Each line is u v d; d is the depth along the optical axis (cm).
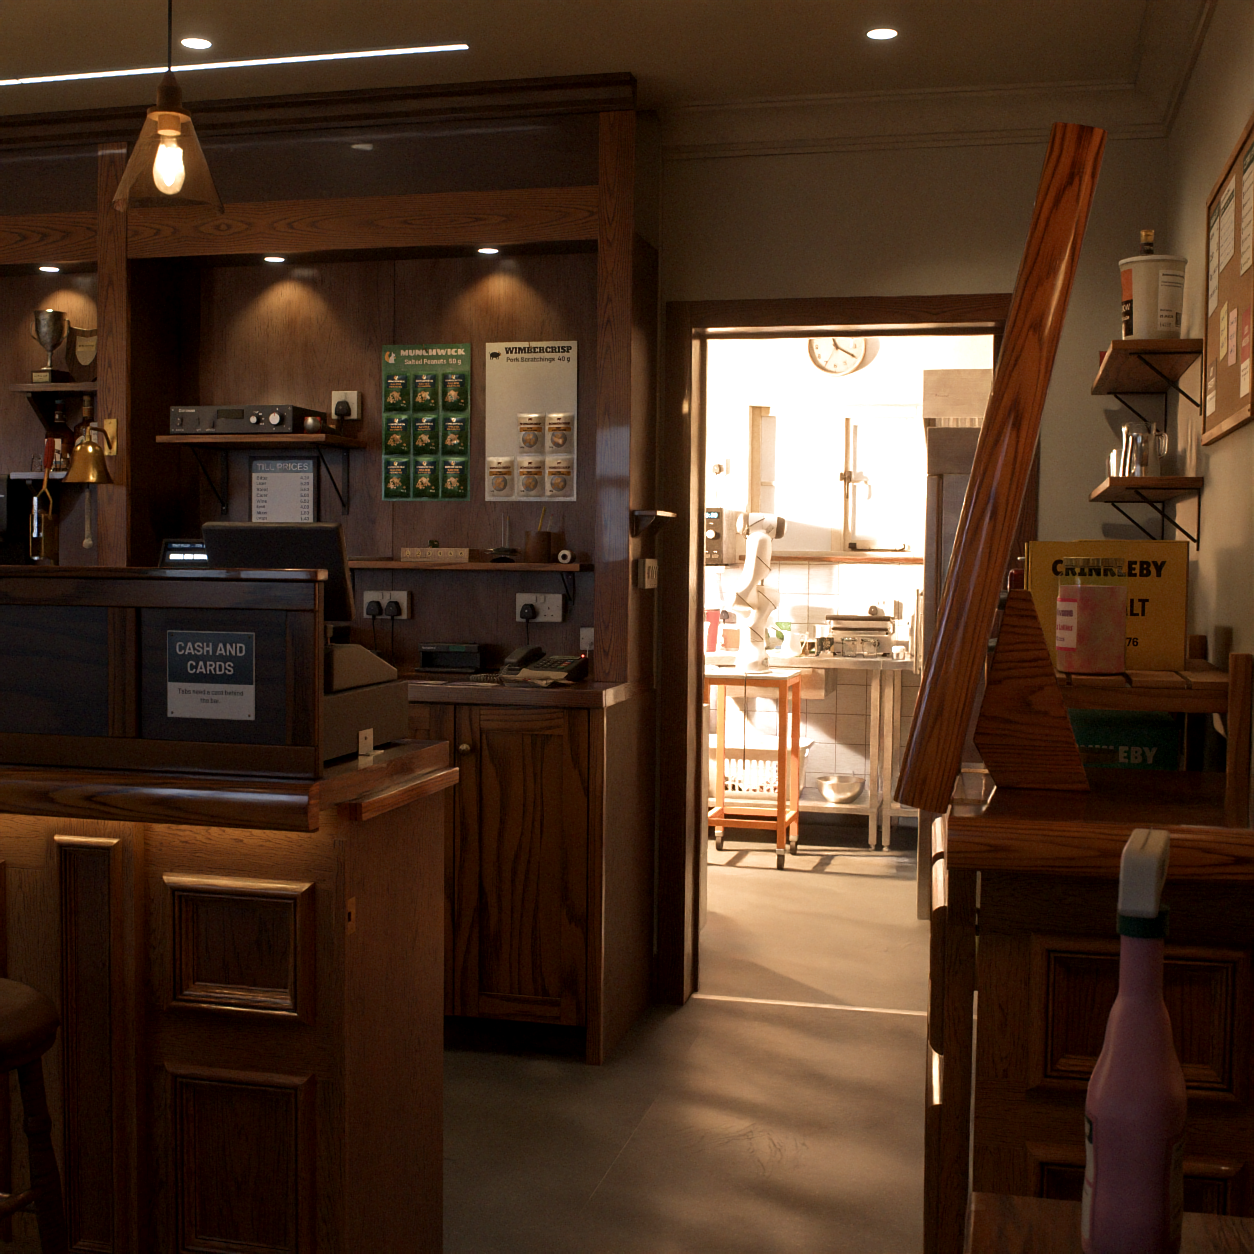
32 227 480.4
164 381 496.6
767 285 464.7
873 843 733.8
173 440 473.6
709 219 468.0
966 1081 224.5
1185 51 372.4
